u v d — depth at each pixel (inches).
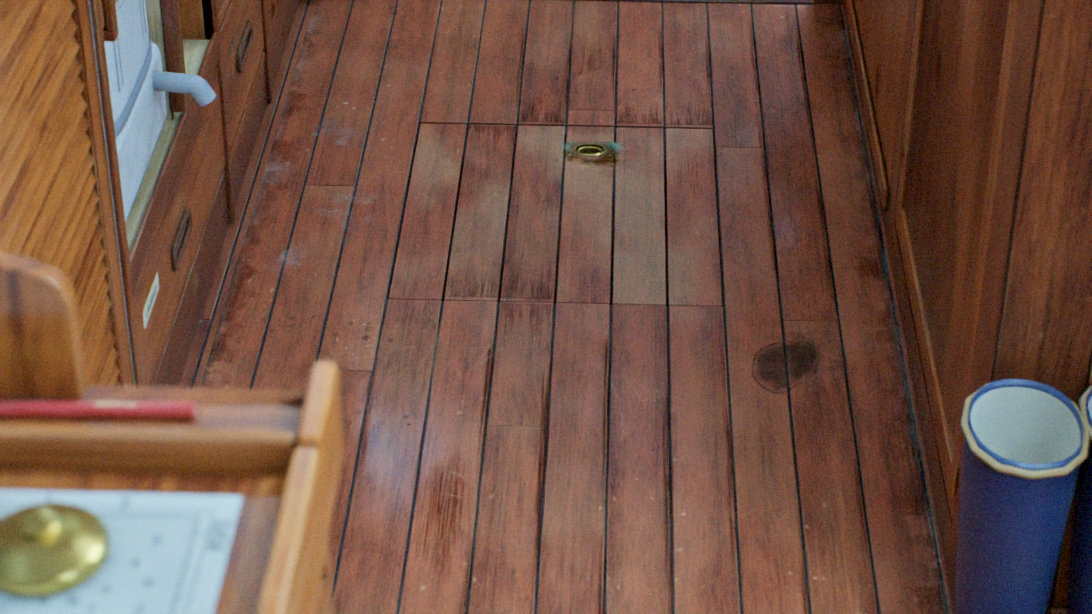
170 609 38.51
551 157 127.66
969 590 84.05
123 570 39.41
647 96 134.15
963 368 92.66
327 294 115.01
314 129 130.46
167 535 40.26
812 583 95.32
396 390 107.61
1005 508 80.48
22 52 75.62
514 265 117.54
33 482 41.65
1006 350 84.41
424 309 113.80
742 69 137.29
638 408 106.37
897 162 115.87
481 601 94.27
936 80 103.69
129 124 97.53
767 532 98.30
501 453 103.26
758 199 123.53
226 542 40.09
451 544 97.53
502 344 111.06
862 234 120.31
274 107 132.83
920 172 108.45
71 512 39.85
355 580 95.43
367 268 117.21
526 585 95.17
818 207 122.79
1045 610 84.99
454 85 135.34
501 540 97.78
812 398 107.11
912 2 111.32
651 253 118.62
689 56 138.82
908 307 110.31
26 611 38.45
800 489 100.99
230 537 40.21
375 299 114.61
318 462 41.14
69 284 42.95
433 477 101.68
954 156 97.66
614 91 134.73
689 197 123.75
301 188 124.48
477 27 142.32
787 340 111.43
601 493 100.68
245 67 124.52
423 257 118.21
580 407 106.43
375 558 96.70
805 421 105.49
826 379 108.49
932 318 103.30
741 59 138.47
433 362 109.79
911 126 111.78
